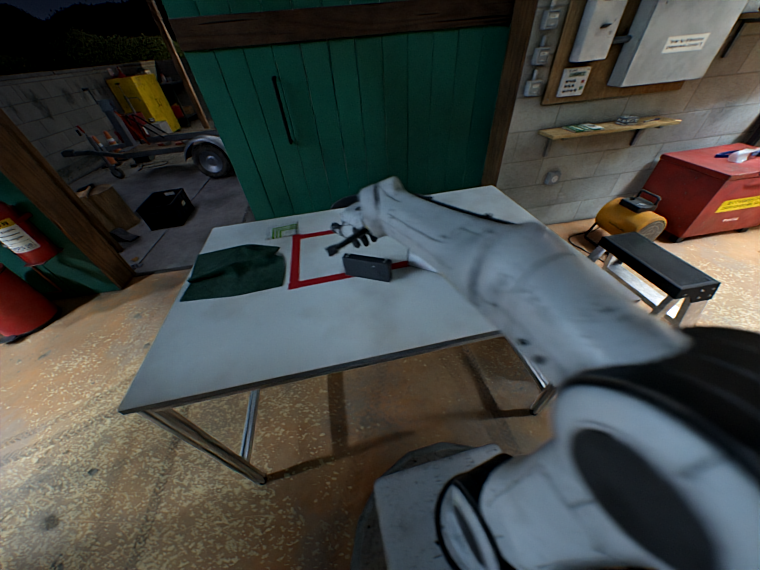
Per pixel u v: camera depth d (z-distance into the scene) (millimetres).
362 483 1093
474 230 241
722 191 1801
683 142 2089
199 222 2888
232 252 993
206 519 1041
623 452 117
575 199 2276
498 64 1766
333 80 1679
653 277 1028
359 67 1657
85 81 4660
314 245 999
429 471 577
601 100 1781
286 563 938
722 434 95
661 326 142
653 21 1438
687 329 147
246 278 874
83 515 1075
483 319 693
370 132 1906
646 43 1500
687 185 1949
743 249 1996
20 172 1572
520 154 1934
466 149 2097
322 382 1431
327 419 1288
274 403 1363
